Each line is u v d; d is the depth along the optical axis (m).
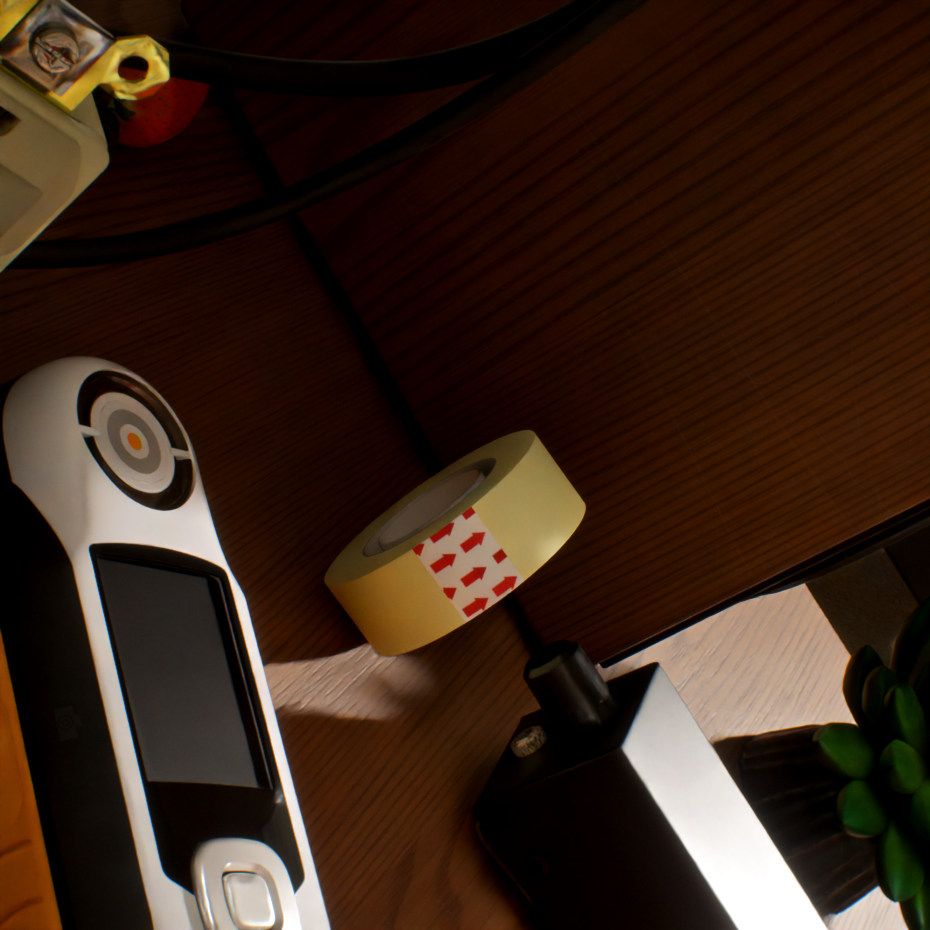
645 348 0.484
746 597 0.496
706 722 0.574
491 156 0.490
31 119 0.306
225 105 0.523
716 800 0.459
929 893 0.539
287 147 0.512
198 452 0.446
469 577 0.430
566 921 0.454
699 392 0.481
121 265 0.456
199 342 0.466
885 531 0.487
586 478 0.497
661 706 0.455
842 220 0.459
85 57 0.305
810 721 0.628
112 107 0.457
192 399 0.454
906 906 0.538
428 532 0.432
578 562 0.503
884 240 0.456
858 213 0.457
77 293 0.439
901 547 0.972
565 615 0.507
